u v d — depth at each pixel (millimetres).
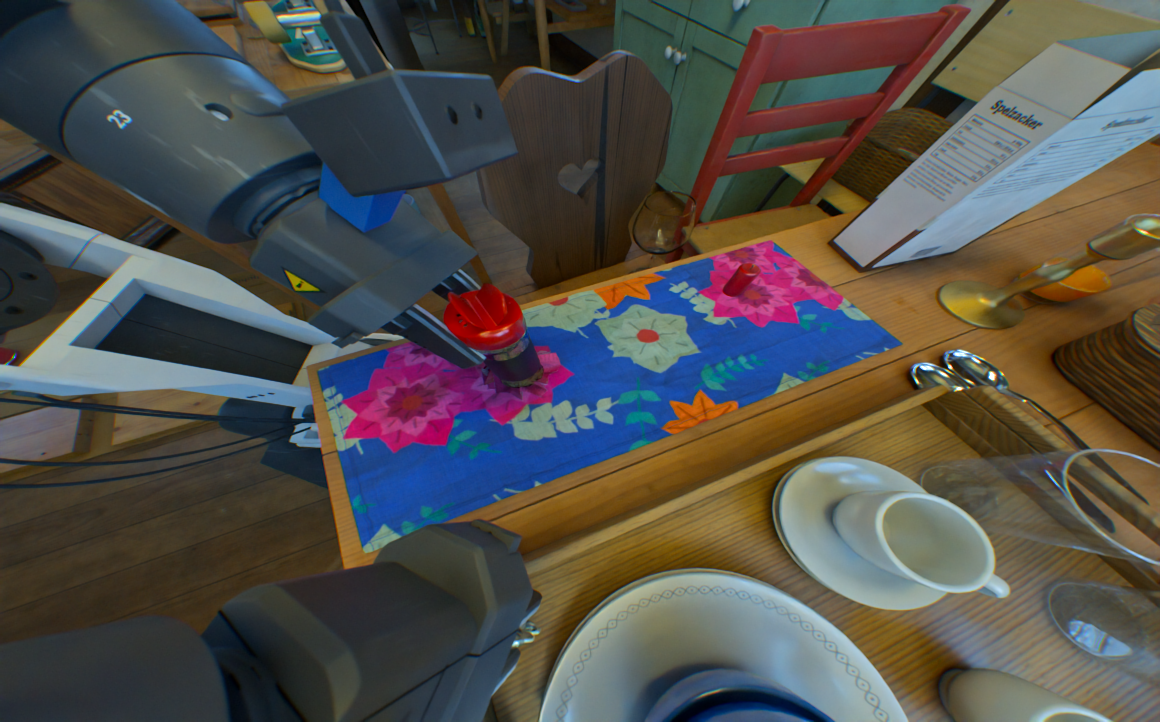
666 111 460
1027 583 222
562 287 733
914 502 201
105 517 891
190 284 288
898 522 215
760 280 367
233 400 699
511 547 116
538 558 209
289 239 136
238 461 966
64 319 1213
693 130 1184
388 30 1935
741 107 558
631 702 180
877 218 337
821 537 221
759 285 363
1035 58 216
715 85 1022
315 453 818
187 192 122
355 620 75
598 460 268
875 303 352
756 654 190
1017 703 161
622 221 639
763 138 1006
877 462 262
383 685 65
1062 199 443
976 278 371
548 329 333
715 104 1055
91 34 98
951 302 346
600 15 1614
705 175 686
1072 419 288
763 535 236
